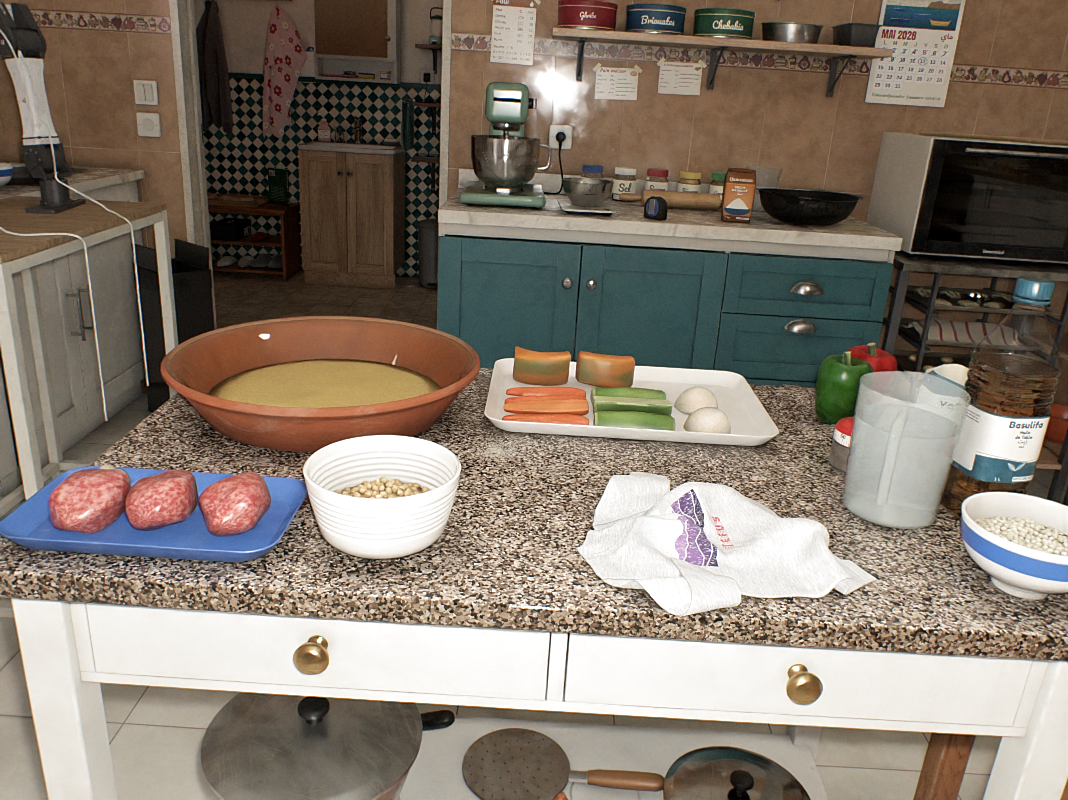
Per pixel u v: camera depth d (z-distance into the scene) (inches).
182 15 116.75
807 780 58.29
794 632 30.17
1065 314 105.80
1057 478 112.27
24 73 77.38
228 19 204.37
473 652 32.51
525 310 105.44
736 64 116.13
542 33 115.32
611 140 119.90
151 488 32.51
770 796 53.37
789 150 119.86
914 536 36.55
